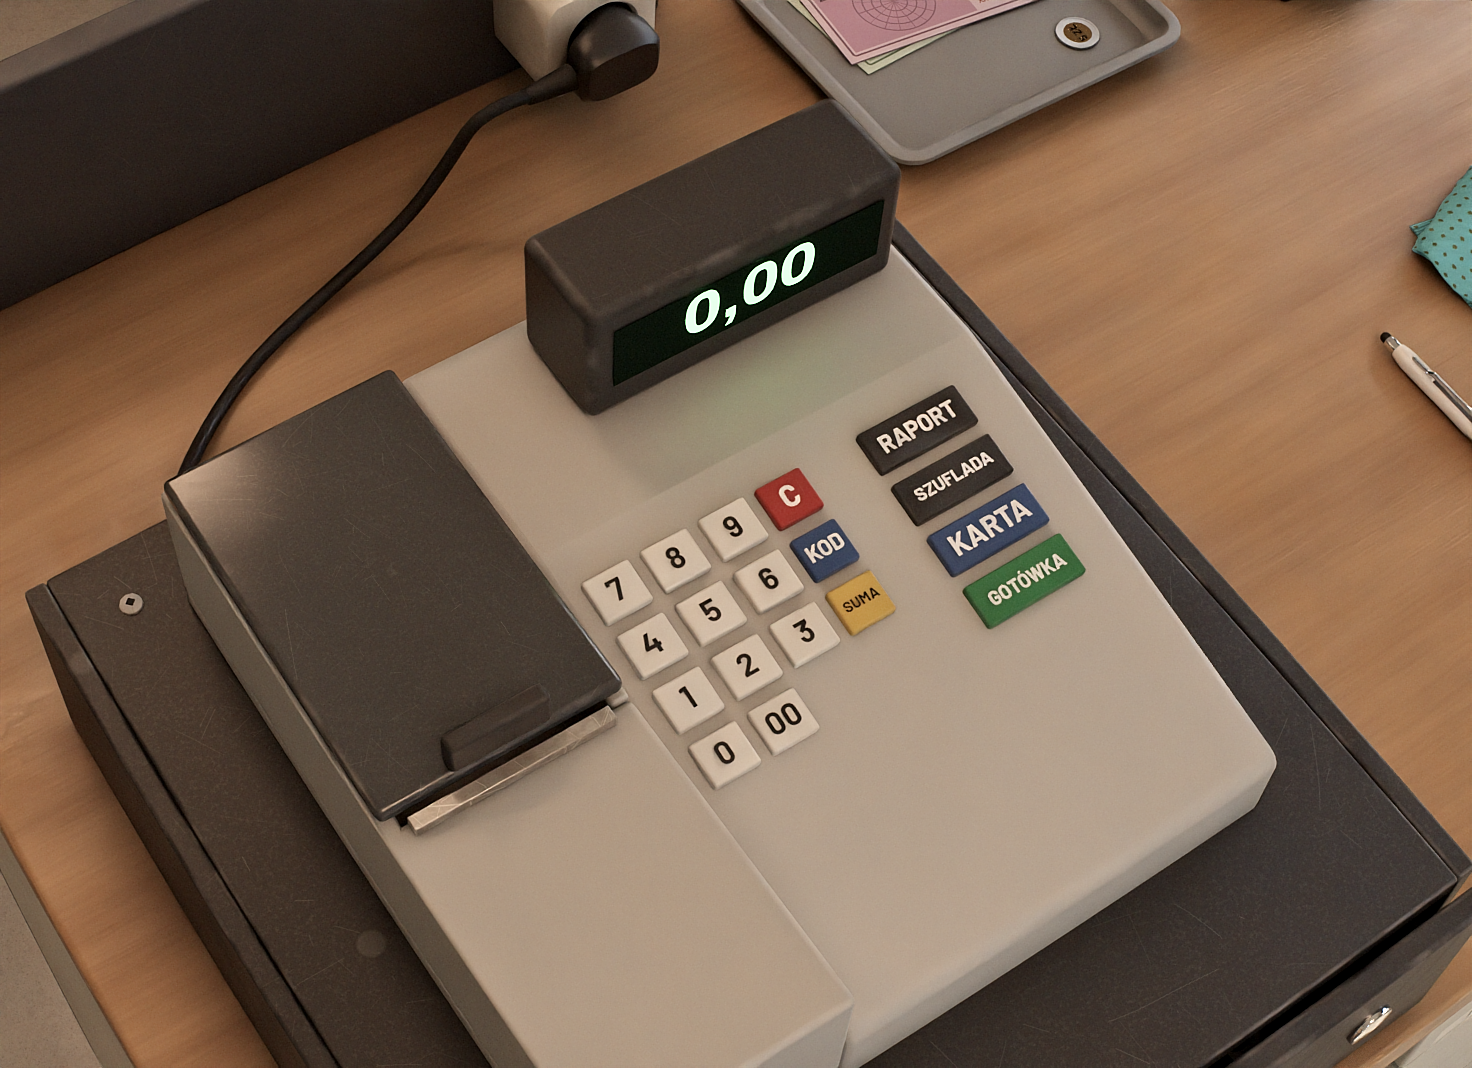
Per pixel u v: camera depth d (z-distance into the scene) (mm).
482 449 873
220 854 860
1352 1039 892
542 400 887
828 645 849
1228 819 880
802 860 819
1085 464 976
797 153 880
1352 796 896
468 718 801
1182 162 1215
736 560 861
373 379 877
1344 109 1244
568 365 871
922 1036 835
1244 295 1167
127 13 1046
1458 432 1128
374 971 838
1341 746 908
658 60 1158
